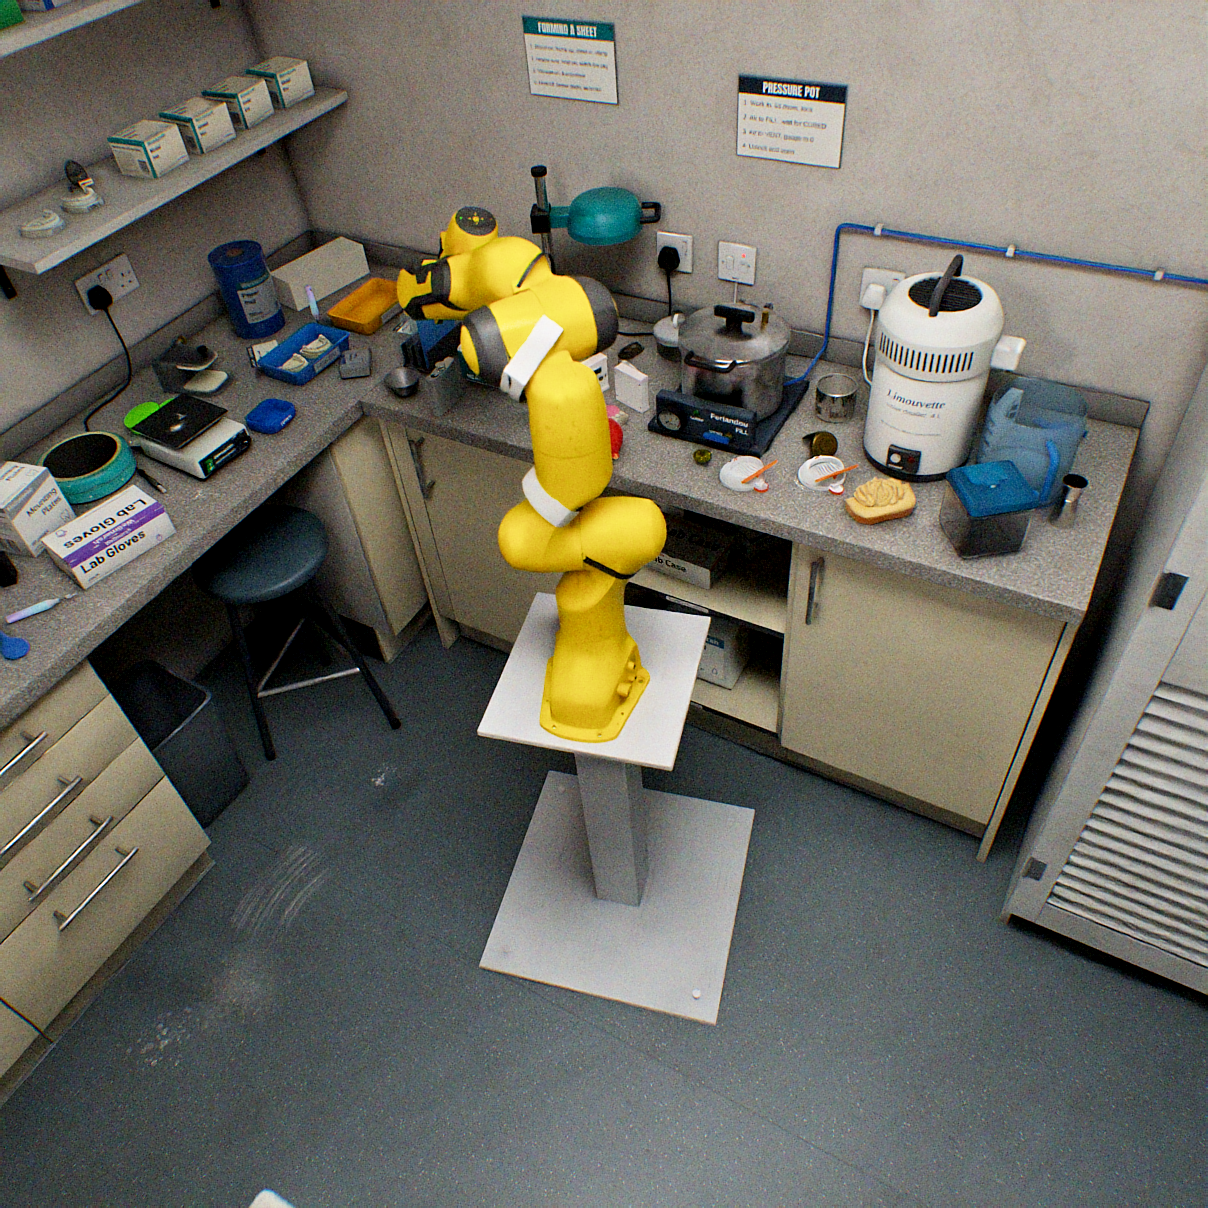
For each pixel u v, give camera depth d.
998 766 2.046
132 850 2.051
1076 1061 1.976
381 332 2.447
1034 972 2.105
